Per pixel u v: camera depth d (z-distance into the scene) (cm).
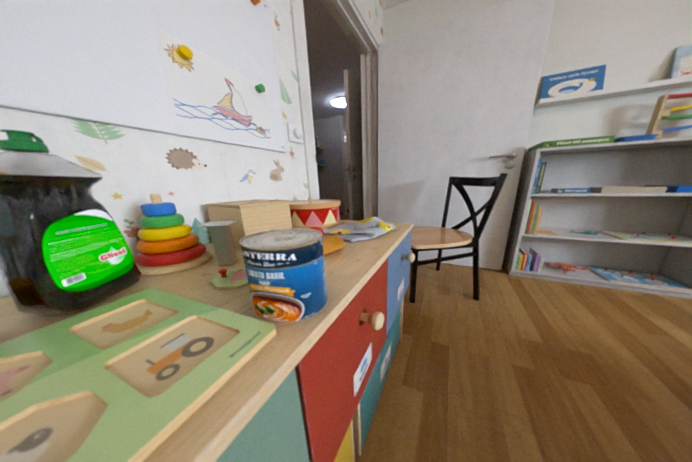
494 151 133.6
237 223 46.8
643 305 106.9
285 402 18.2
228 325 21.1
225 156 58.8
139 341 19.2
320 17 162.6
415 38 134.4
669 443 52.0
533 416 58.8
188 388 14.6
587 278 126.3
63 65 32.9
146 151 43.6
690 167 113.5
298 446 20.8
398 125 153.3
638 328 91.1
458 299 117.5
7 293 31.2
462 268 158.5
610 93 114.2
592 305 108.3
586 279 125.5
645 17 107.5
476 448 52.2
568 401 62.4
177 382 15.1
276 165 75.9
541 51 112.7
